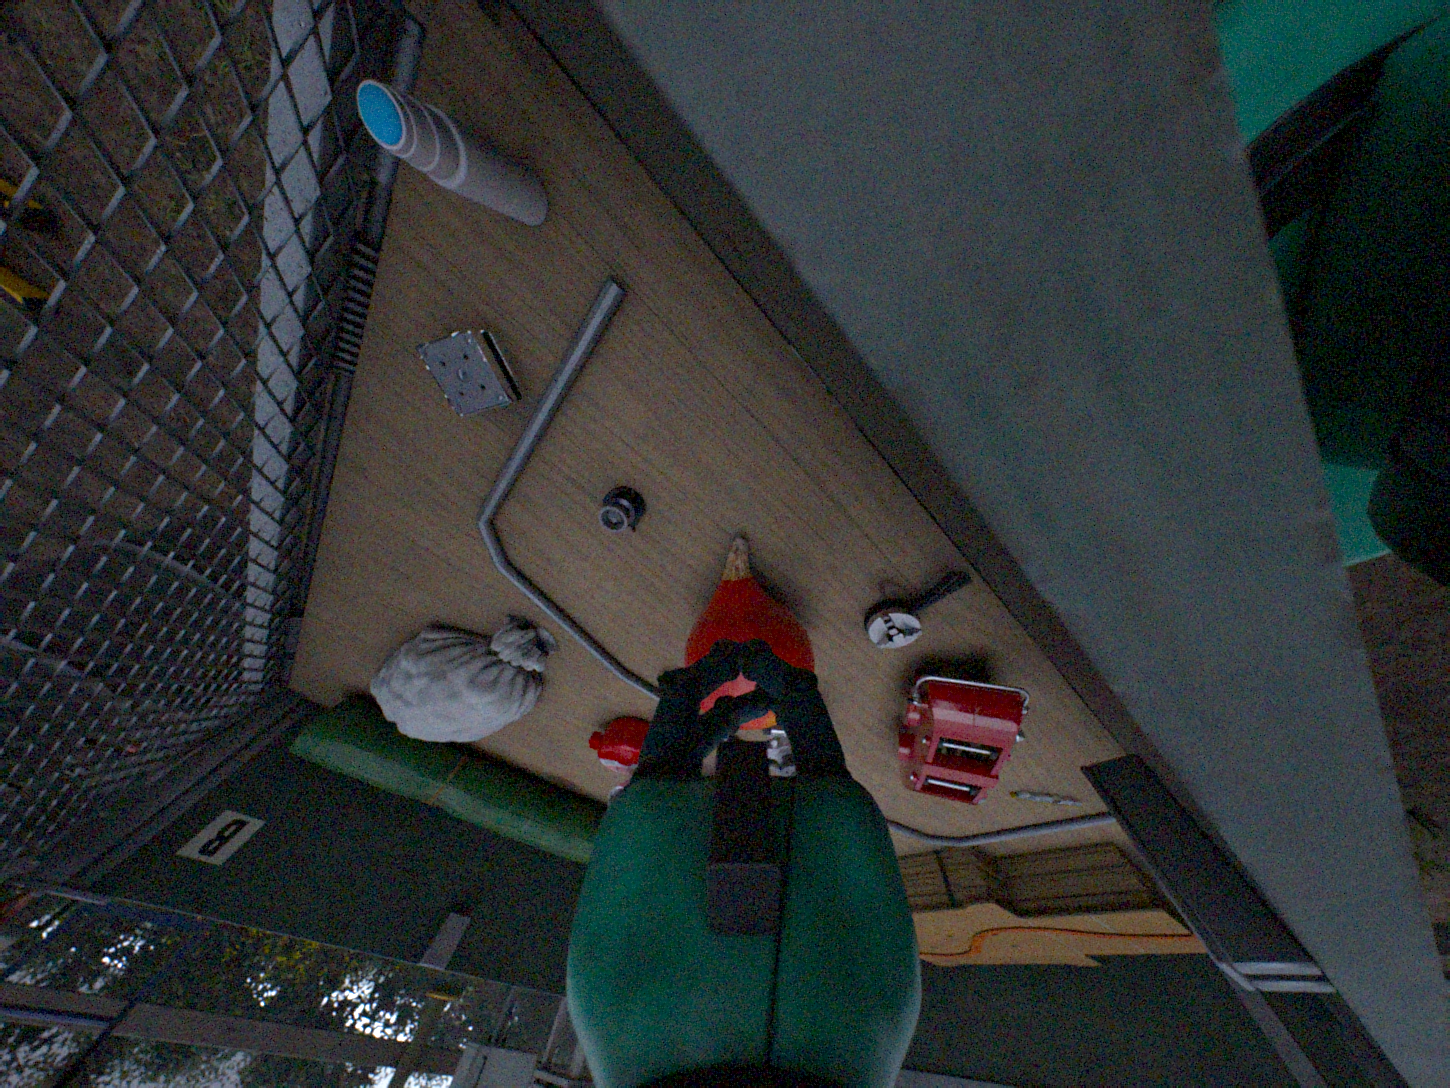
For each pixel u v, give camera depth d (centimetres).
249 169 67.6
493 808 75.3
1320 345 12.9
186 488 30.2
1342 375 12.8
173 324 22.5
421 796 71.3
